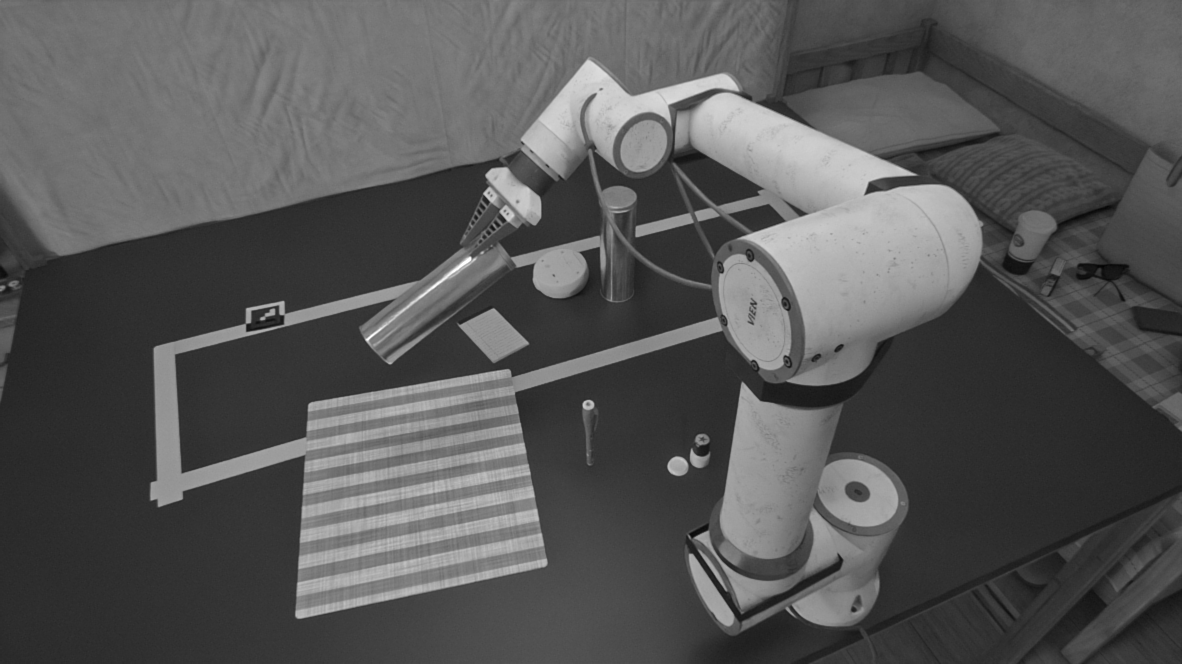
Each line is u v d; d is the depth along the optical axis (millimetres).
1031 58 2504
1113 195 2256
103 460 1192
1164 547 1525
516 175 965
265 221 1636
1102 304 2019
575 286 1431
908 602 1018
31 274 1515
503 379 1304
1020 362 1328
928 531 1093
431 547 1078
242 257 1549
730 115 834
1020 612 1918
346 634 992
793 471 689
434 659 968
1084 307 2013
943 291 579
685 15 1752
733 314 608
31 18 1274
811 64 2702
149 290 1479
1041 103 2457
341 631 995
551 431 1227
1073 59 2369
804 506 741
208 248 1571
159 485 1157
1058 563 1954
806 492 722
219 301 1455
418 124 1673
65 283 1495
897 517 868
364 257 1547
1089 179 2270
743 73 1920
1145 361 1870
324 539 1088
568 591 1032
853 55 2750
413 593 1029
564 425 1235
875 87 2585
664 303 1442
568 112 941
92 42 1333
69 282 1497
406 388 1291
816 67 2720
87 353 1358
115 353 1358
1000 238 2221
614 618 1005
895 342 1364
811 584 855
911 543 1080
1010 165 2257
